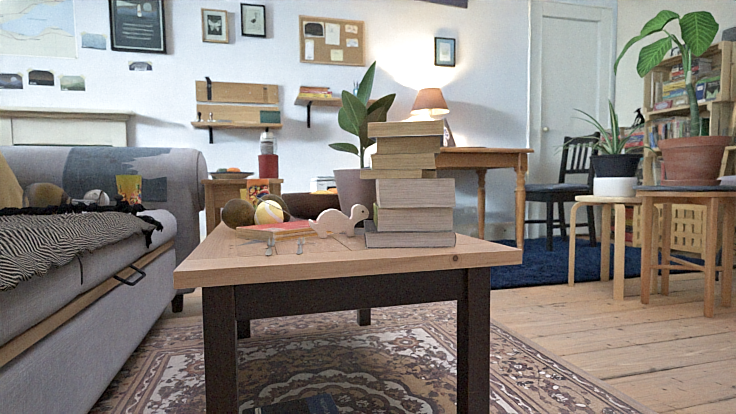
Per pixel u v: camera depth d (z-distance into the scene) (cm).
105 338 85.5
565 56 354.9
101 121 263.9
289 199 117.5
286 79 294.5
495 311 163.3
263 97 289.6
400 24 314.3
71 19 258.2
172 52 274.2
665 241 180.6
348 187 99.9
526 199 310.5
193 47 277.4
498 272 219.4
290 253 64.2
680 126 287.6
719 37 285.2
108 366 86.8
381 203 68.1
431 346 127.5
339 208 115.2
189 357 121.7
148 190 154.7
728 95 262.7
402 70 316.8
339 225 81.9
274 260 58.5
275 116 280.1
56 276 63.2
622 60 361.7
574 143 318.4
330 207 114.3
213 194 155.4
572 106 359.7
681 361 116.9
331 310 63.8
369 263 58.8
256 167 292.5
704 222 265.5
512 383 103.6
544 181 356.6
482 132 337.8
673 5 316.9
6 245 53.9
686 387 102.3
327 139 304.6
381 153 70.0
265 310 61.2
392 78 315.1
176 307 164.2
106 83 265.2
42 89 256.3
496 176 343.5
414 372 110.2
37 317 57.8
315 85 282.4
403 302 66.9
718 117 269.3
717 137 152.4
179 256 159.4
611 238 357.1
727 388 101.6
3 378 52.5
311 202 113.9
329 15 299.9
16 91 252.9
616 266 176.6
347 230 82.3
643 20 341.3
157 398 98.6
